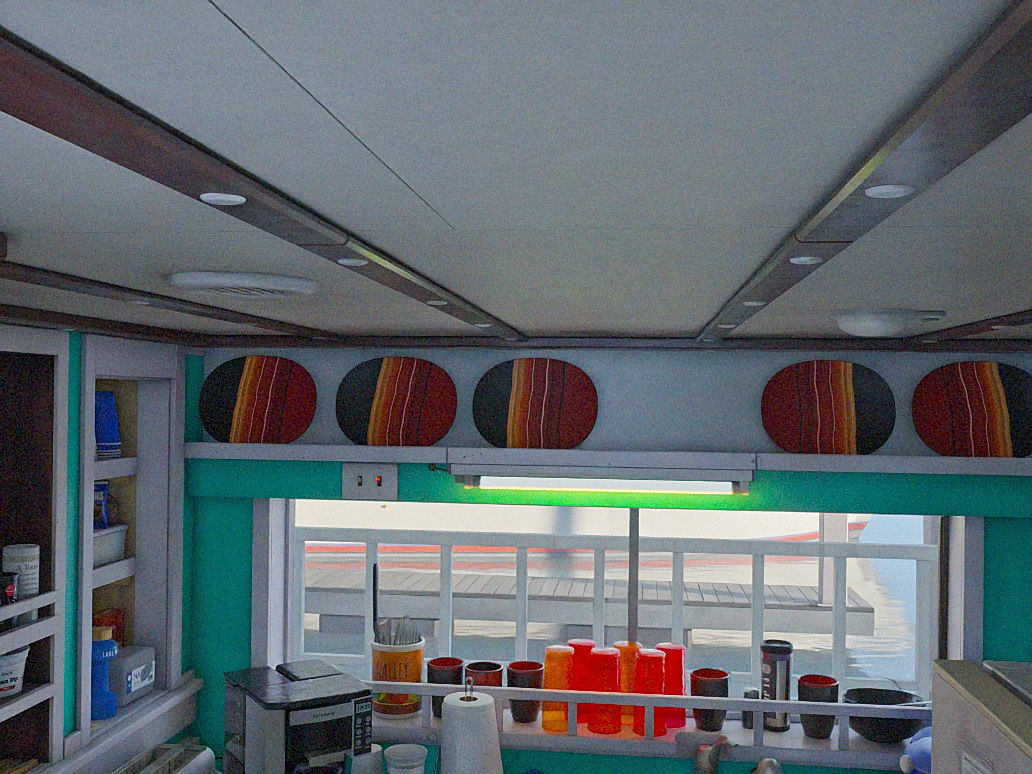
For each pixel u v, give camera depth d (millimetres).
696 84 444
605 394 2346
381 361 2398
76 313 1770
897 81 436
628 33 383
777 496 2210
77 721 1916
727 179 633
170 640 2284
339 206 740
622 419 2341
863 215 685
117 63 425
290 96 469
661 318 1714
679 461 2192
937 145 497
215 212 771
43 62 412
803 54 404
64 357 1847
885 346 2164
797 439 2259
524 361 2356
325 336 2167
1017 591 2187
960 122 456
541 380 2355
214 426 2420
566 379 2346
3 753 1838
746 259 988
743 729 2279
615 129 519
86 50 410
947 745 1266
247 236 885
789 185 648
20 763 1815
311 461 2337
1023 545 2185
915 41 387
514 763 2318
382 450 2276
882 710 2141
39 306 1635
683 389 2324
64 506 1854
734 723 2320
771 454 2173
